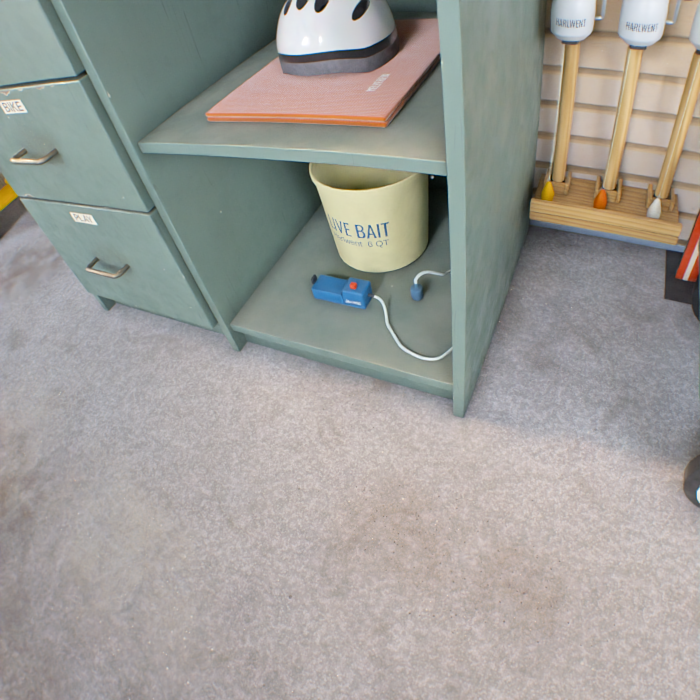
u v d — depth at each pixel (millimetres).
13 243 1566
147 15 626
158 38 655
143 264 897
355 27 602
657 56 743
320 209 1185
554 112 910
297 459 852
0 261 1506
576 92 857
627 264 1004
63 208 871
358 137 556
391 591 683
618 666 559
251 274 1011
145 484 870
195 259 851
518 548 688
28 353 1171
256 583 723
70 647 693
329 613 677
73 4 528
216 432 918
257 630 676
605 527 679
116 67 609
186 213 804
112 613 722
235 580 731
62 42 551
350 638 650
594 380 842
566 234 1096
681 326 877
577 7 636
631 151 894
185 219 805
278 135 596
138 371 1058
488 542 703
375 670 617
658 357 845
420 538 726
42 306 1288
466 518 733
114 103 623
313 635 660
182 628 693
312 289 967
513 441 800
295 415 912
